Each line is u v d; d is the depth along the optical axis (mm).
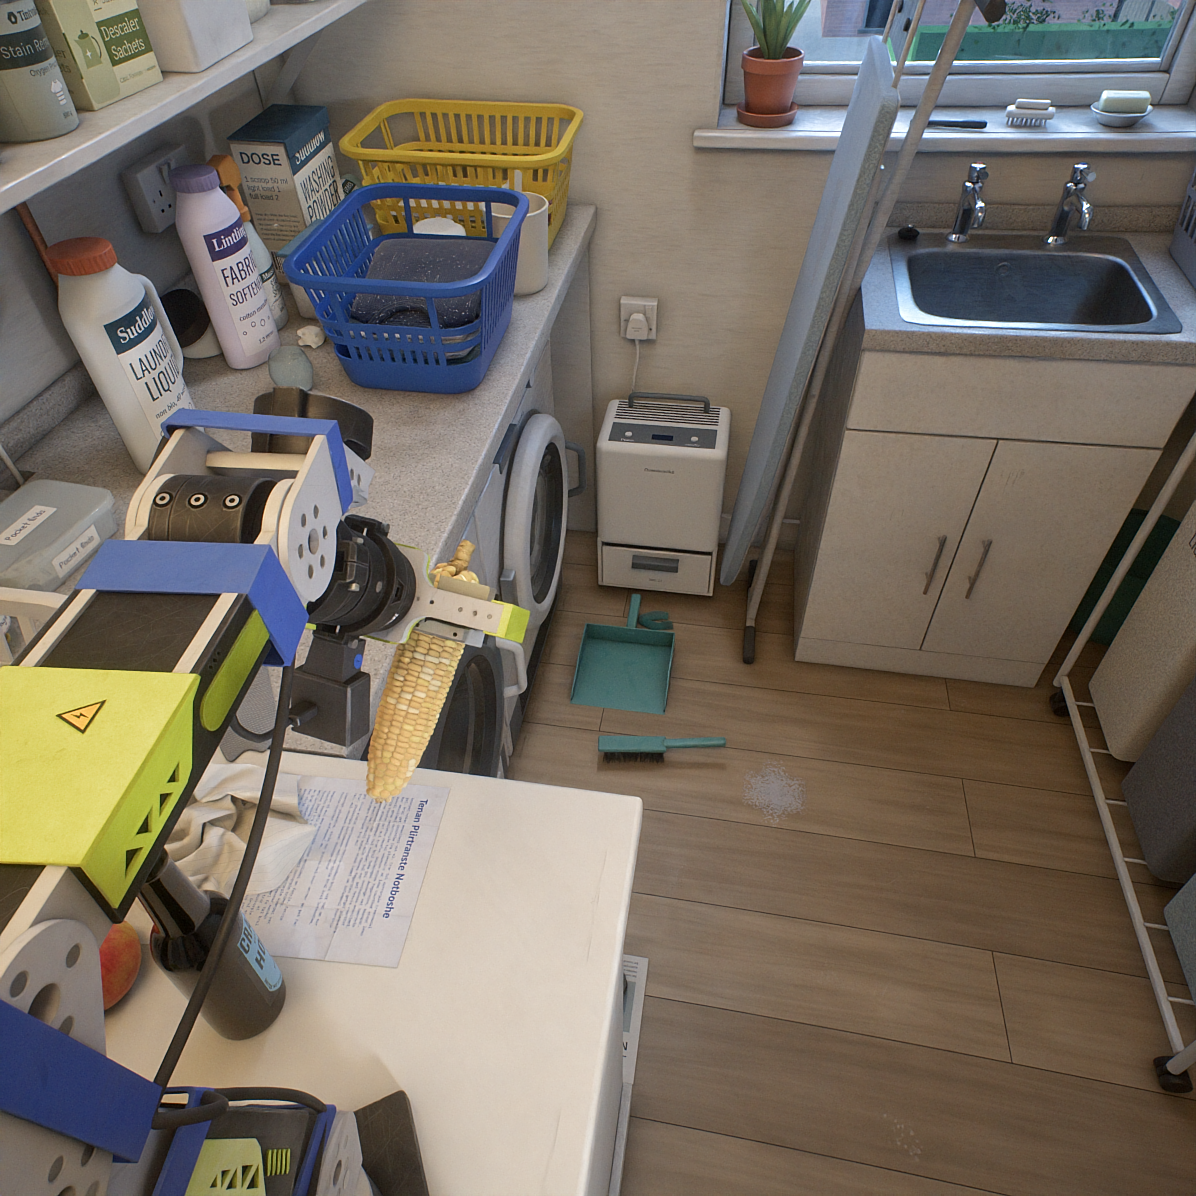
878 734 1952
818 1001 1539
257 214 1515
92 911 262
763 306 1960
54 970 242
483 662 1434
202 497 372
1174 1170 1365
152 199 1394
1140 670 1653
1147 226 1718
